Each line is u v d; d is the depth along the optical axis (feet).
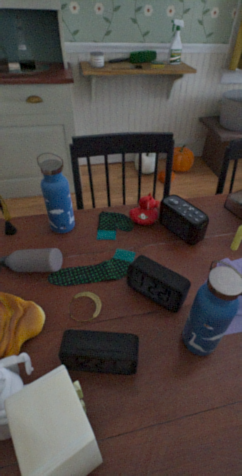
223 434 1.360
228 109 6.986
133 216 2.478
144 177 7.846
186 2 6.121
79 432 0.803
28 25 5.661
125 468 1.250
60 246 2.303
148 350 1.664
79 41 6.169
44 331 1.731
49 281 2.018
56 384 0.895
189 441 1.334
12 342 1.570
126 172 8.029
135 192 7.246
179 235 2.402
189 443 1.328
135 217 2.474
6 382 1.236
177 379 1.545
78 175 3.225
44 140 5.987
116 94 7.131
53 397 0.867
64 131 5.955
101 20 5.997
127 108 7.448
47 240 2.352
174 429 1.368
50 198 2.144
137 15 6.081
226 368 1.601
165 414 1.415
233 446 1.325
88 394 1.472
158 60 6.801
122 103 7.328
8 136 5.753
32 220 2.545
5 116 5.468
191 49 6.774
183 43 6.670
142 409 1.428
